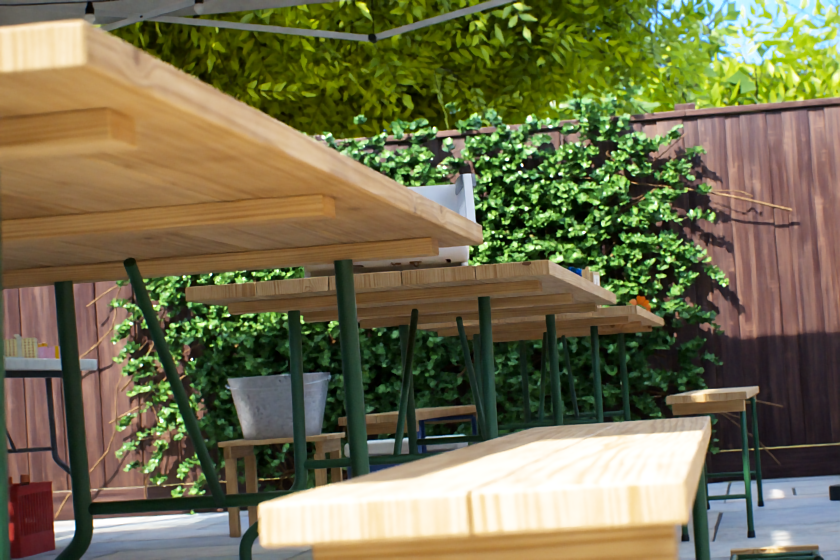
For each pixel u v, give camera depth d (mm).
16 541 8055
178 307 10595
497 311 5565
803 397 10214
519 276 3981
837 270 10214
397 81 16609
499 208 10296
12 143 1442
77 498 2878
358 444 2816
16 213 2121
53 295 10824
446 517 1233
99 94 1371
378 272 4443
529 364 10328
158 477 10627
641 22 17827
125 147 1476
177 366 10496
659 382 10184
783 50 38262
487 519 1230
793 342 10242
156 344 2619
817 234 10243
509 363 10240
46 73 1273
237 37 14708
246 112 1653
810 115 10272
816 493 8830
